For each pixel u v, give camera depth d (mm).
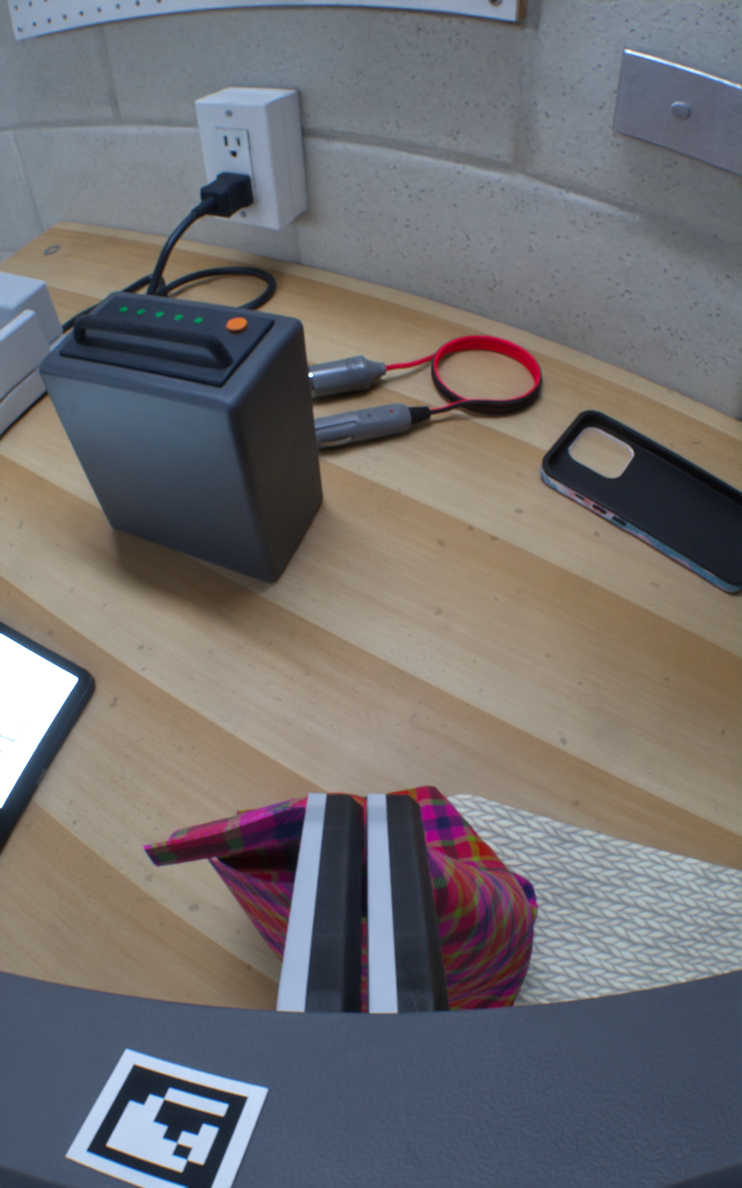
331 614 386
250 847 121
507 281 492
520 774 335
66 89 509
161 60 446
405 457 447
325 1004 66
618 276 436
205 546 388
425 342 512
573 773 333
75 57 469
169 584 399
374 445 453
